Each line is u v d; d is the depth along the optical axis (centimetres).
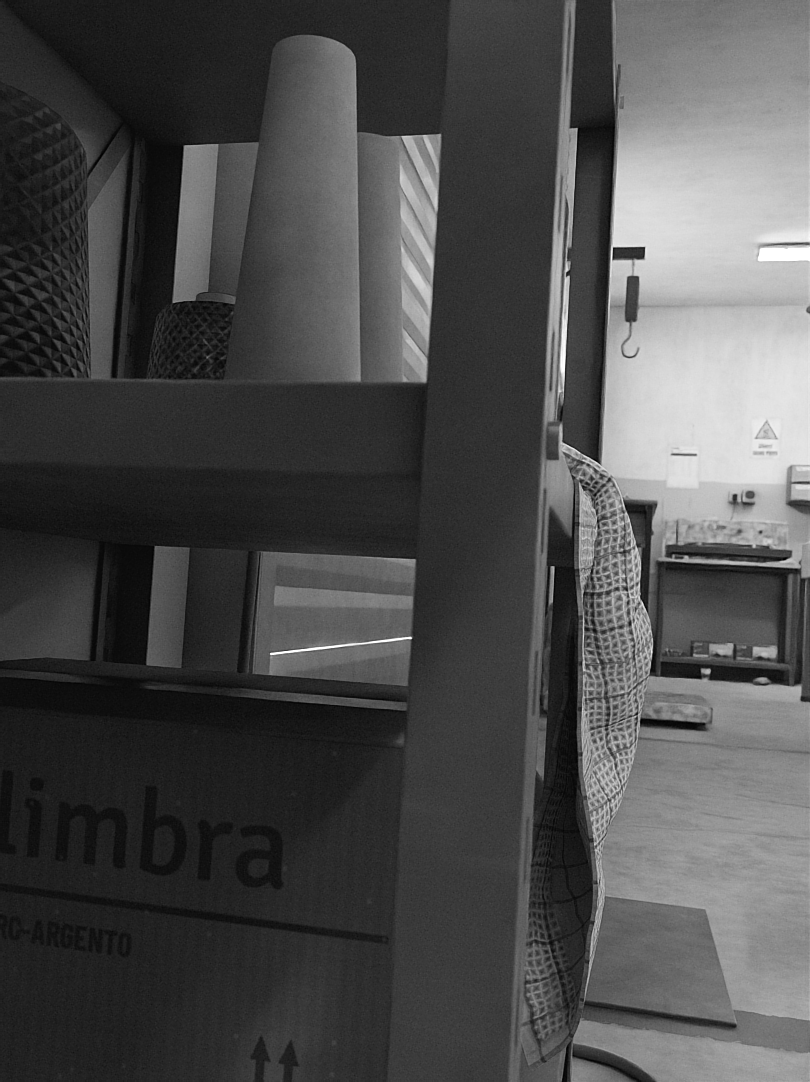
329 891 45.7
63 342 47.5
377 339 51.0
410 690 30.2
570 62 33.0
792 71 419.8
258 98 88.6
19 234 45.5
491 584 29.8
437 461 30.4
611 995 108.3
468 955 29.3
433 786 29.8
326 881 45.7
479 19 31.0
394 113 89.8
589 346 89.2
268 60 82.1
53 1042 48.1
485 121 30.8
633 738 66.6
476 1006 29.2
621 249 378.4
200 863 47.1
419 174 202.3
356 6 73.9
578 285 89.8
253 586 97.5
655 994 109.5
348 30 77.1
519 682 29.5
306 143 42.7
